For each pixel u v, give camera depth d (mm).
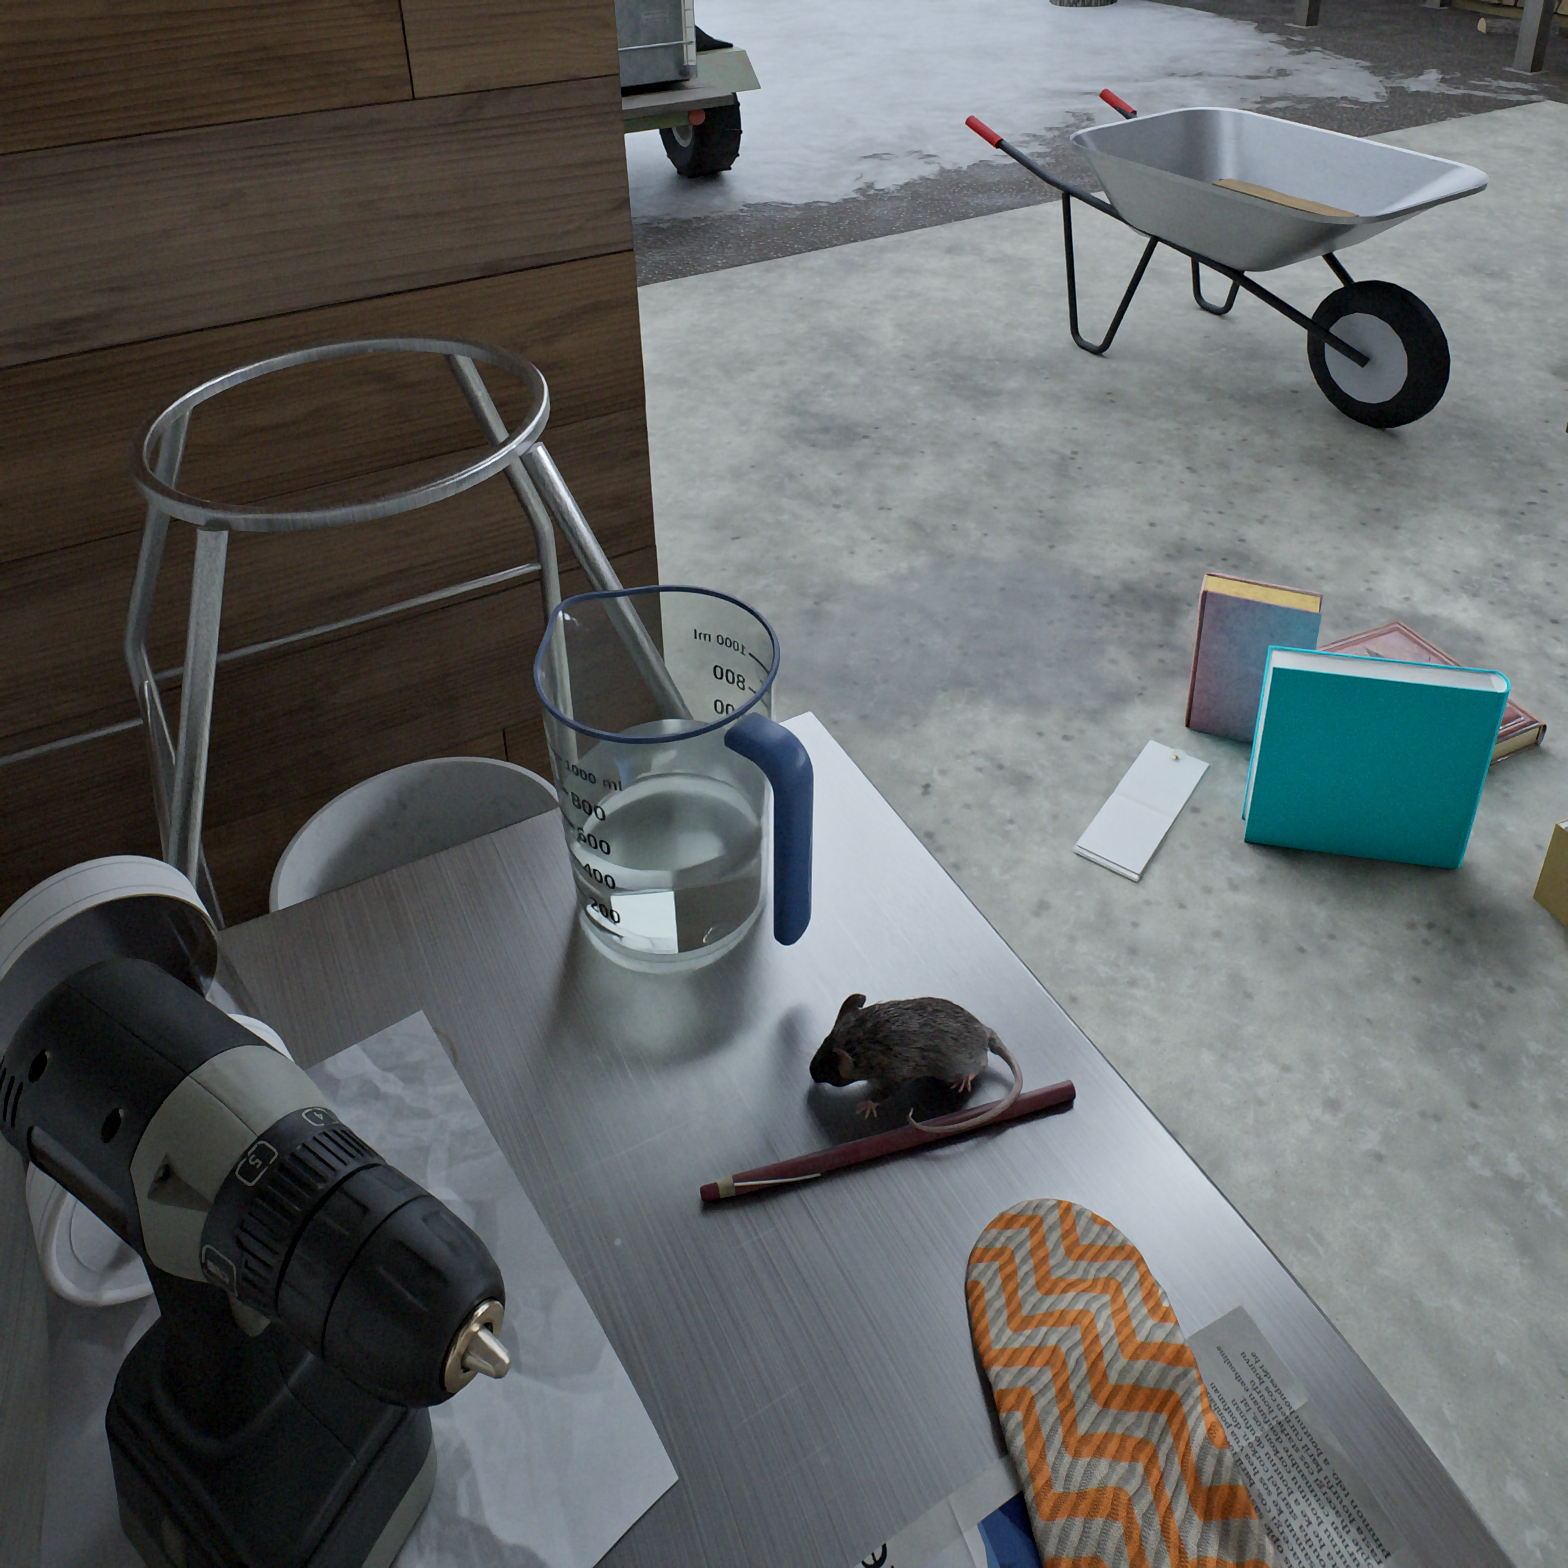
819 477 2851
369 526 1389
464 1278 332
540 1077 599
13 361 1166
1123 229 4297
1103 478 2822
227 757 1407
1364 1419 472
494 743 1569
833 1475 456
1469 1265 1344
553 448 1459
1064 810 1942
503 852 725
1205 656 2032
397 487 1387
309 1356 439
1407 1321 1299
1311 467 2848
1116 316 3317
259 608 1364
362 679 1450
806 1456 460
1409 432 2982
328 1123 371
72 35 1094
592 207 1374
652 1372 485
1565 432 2963
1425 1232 1370
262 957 663
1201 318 3607
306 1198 346
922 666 2252
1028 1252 517
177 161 1171
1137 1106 578
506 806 1264
